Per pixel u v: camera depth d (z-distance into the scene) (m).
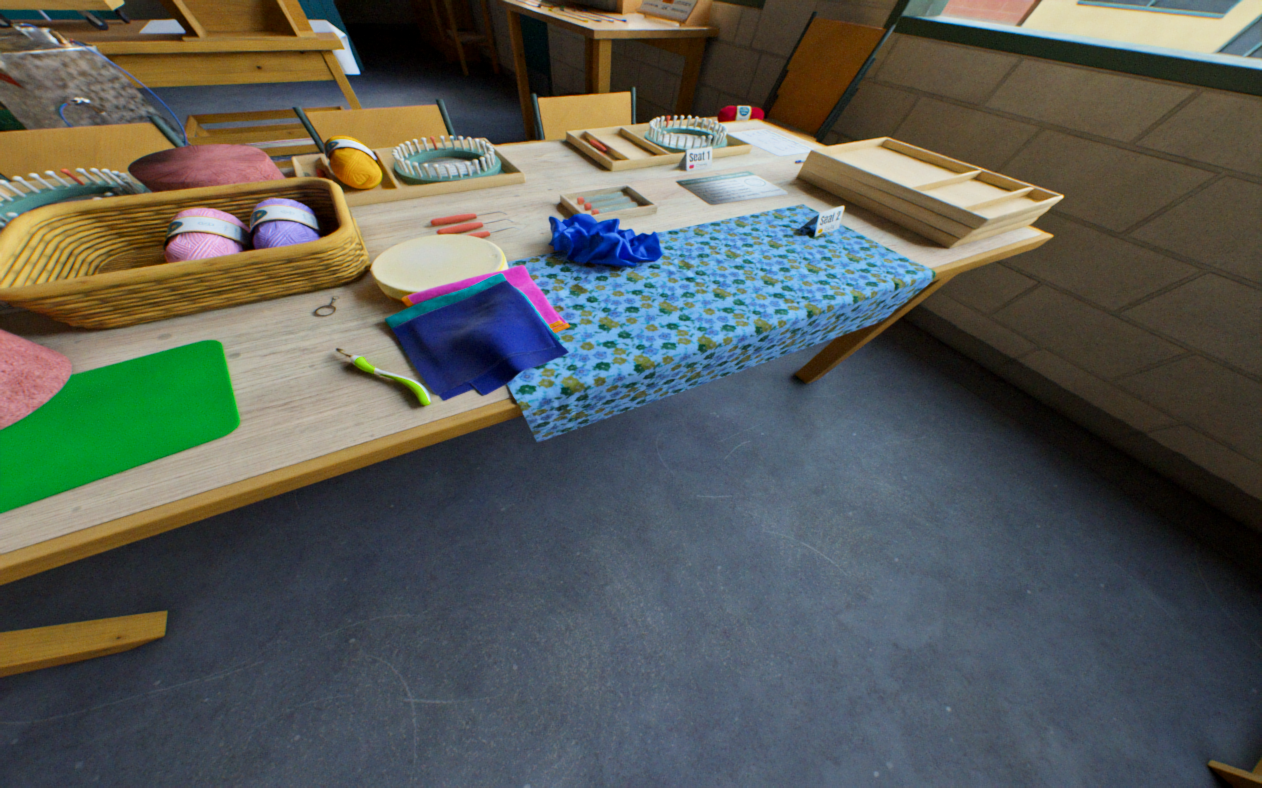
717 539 0.968
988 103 1.104
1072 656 0.837
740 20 1.619
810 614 0.867
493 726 0.720
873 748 0.724
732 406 1.255
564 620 0.837
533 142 0.919
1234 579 0.962
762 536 0.979
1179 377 1.034
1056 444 1.214
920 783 0.696
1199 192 0.880
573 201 0.712
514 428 1.159
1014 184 0.727
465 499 1.007
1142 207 0.957
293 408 0.384
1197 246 0.915
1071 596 0.918
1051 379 1.275
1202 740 0.754
